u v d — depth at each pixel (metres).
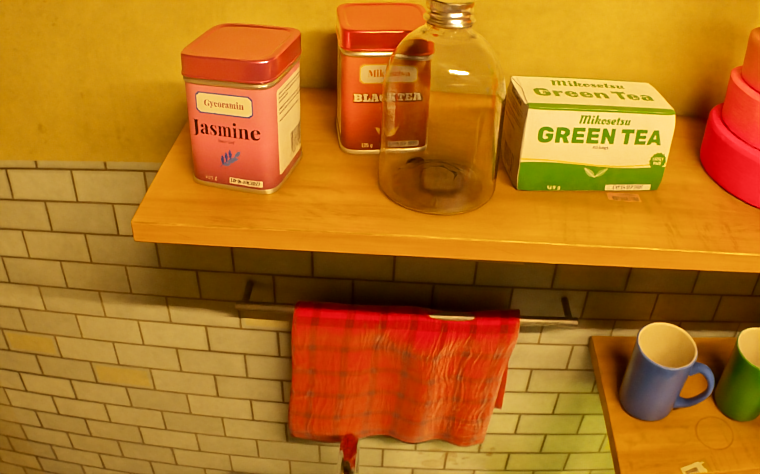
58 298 0.957
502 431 1.061
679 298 0.893
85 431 1.137
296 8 0.703
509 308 0.916
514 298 0.906
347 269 0.894
